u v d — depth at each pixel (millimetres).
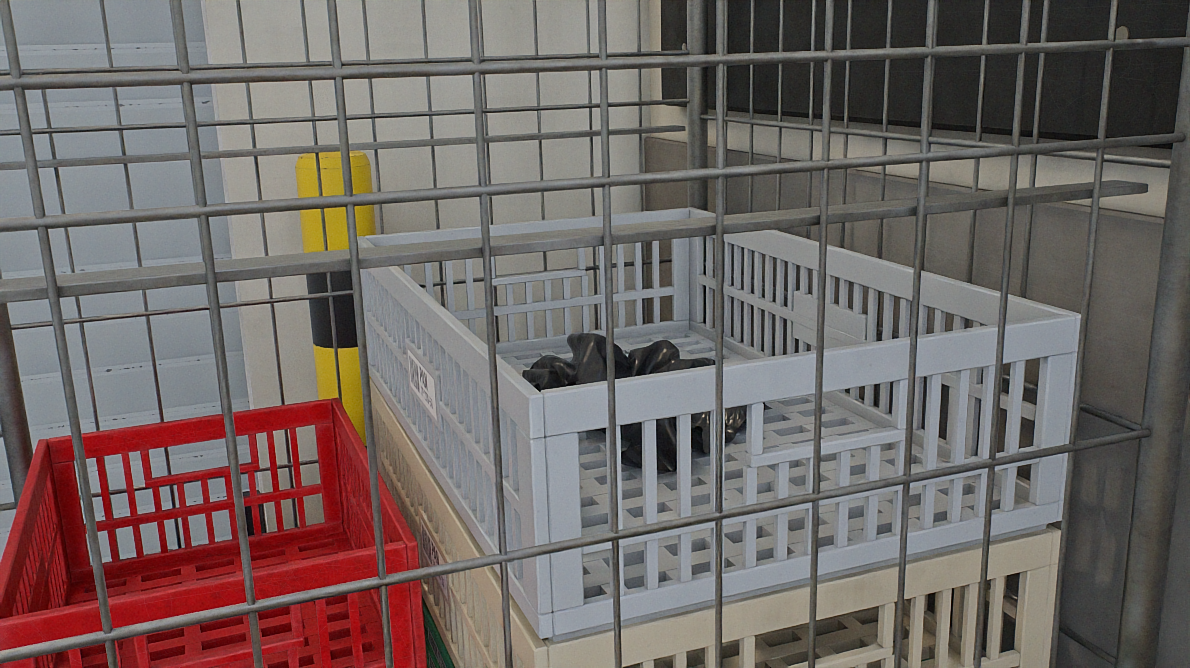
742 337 1351
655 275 1264
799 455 667
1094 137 771
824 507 789
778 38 1153
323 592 525
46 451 1064
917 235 603
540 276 1209
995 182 911
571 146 1533
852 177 1085
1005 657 779
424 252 510
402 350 960
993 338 702
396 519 870
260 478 1562
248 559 508
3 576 795
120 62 1564
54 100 1545
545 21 1477
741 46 1230
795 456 666
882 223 972
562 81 1506
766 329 1124
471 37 489
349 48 1394
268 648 803
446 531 871
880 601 722
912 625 744
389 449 1122
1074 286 827
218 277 479
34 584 909
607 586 683
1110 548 824
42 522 1006
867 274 941
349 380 1320
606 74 515
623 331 1264
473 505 771
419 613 843
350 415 1331
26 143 435
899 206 603
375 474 521
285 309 1443
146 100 1588
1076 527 855
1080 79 775
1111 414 748
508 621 566
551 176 1533
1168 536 721
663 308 1574
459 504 798
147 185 1615
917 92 947
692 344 1246
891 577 720
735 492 820
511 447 647
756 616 687
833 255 987
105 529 1120
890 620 729
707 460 892
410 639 845
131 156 1064
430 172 1470
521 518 636
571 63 507
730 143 1345
